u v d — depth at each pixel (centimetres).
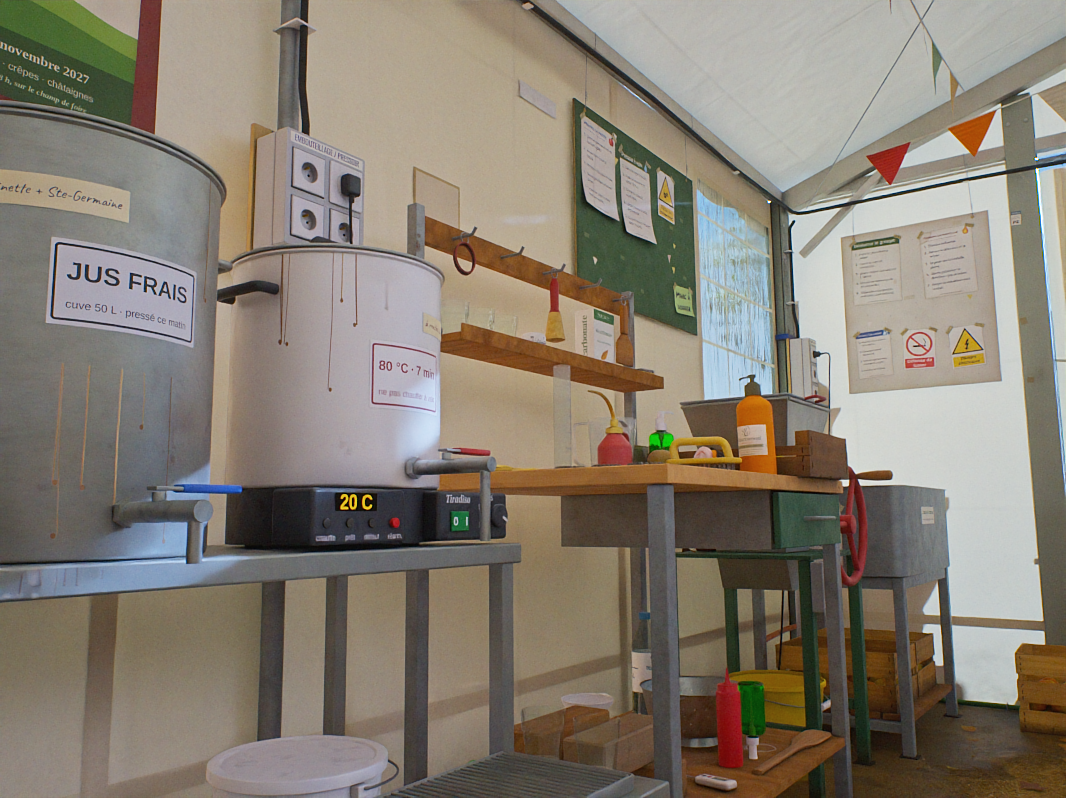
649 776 167.7
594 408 275.8
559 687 247.4
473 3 240.8
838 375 407.8
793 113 362.5
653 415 307.7
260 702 161.3
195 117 165.9
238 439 128.6
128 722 145.9
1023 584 355.6
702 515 198.6
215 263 110.0
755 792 174.1
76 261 91.1
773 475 187.7
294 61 178.1
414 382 132.2
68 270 90.6
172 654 153.3
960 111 379.7
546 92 268.2
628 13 280.2
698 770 189.6
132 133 96.1
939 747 290.8
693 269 340.1
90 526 89.3
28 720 132.8
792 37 313.5
